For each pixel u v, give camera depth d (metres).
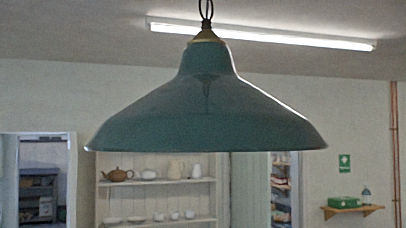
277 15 1.948
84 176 3.087
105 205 3.099
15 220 5.773
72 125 3.076
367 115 4.099
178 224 3.296
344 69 3.502
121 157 3.162
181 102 0.442
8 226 5.701
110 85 3.195
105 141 0.439
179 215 3.303
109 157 3.130
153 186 3.240
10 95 2.935
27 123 2.965
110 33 2.263
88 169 3.100
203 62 0.524
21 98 2.960
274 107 0.462
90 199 3.093
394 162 4.139
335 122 3.952
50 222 8.749
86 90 3.128
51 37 2.345
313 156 3.839
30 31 2.212
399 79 4.126
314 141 0.450
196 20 2.023
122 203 3.145
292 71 3.592
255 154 2.982
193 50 0.534
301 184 3.781
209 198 3.404
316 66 3.347
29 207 8.862
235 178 3.391
